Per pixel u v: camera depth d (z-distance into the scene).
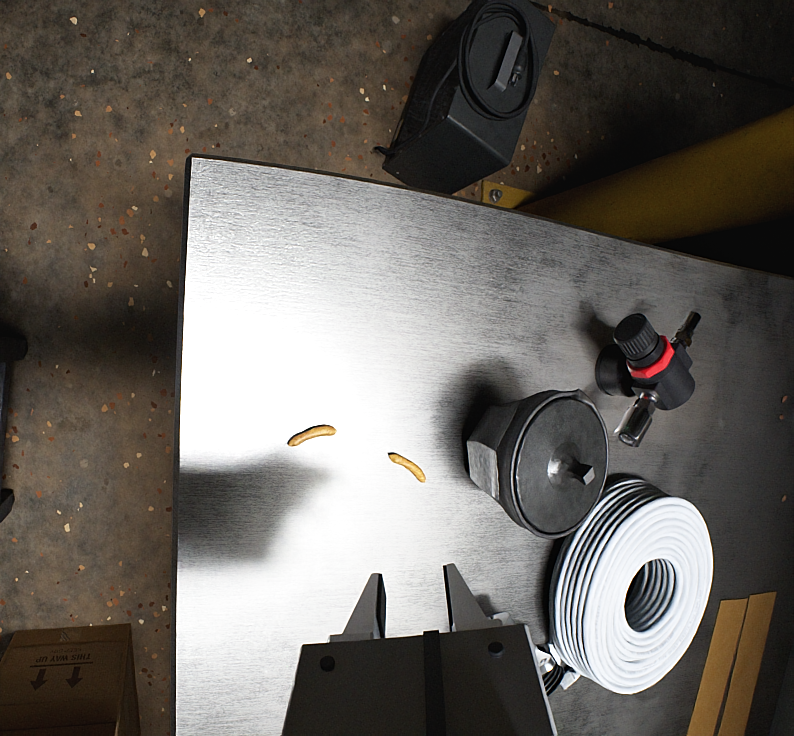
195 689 0.373
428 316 0.362
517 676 0.159
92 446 1.106
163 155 1.036
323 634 0.387
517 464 0.303
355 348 0.355
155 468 1.141
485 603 0.414
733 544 0.475
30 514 1.101
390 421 0.369
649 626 0.404
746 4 1.259
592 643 0.377
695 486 0.449
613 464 0.421
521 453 0.302
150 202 1.047
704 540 0.390
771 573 0.496
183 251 0.324
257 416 0.349
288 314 0.342
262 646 0.378
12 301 1.023
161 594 1.191
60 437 1.089
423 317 0.362
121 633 1.141
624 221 0.832
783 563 0.498
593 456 0.315
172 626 0.365
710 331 0.423
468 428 0.383
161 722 1.245
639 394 0.362
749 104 1.315
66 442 1.093
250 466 0.354
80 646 1.082
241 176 0.321
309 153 1.095
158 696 1.232
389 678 0.177
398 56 1.096
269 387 0.348
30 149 0.980
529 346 0.384
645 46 1.217
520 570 0.416
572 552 0.395
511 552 0.411
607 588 0.370
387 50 1.088
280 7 1.028
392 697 0.169
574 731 0.467
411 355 0.364
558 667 0.387
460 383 0.376
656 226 0.781
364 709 0.169
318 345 0.350
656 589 0.415
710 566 0.396
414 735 0.153
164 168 1.041
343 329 0.351
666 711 0.495
